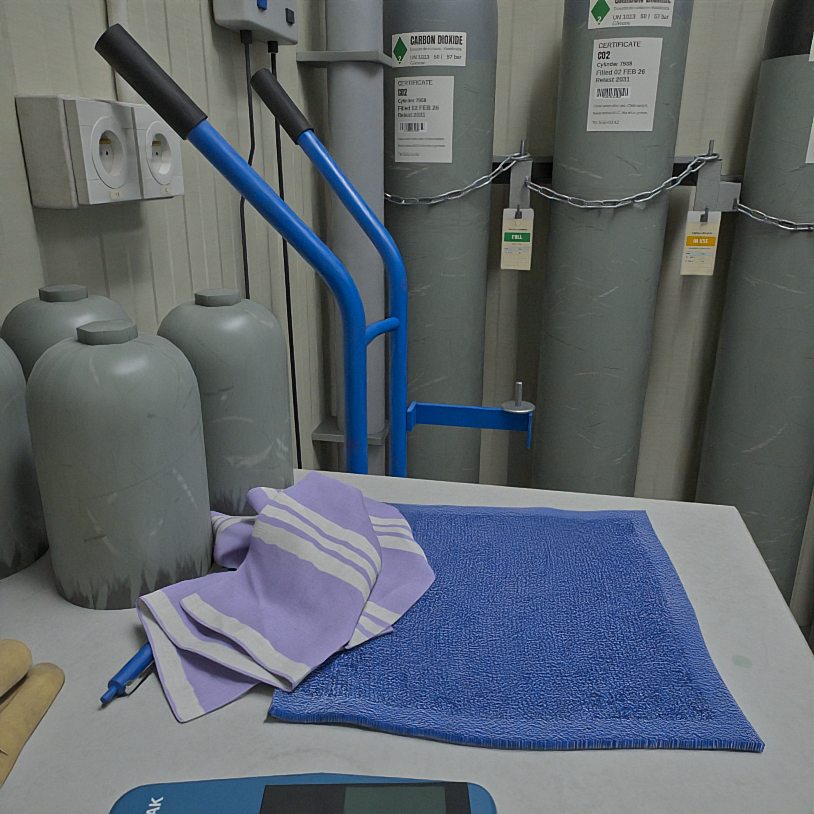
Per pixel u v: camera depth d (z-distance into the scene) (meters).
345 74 1.264
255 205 0.695
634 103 1.312
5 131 0.612
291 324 1.208
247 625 0.390
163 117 0.663
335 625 0.390
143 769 0.318
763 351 1.465
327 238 1.510
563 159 1.409
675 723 0.339
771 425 1.496
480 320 1.560
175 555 0.435
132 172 0.699
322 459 1.579
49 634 0.406
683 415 1.793
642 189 1.364
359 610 0.397
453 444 1.604
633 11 1.267
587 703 0.351
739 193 1.430
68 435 0.393
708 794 0.308
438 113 1.377
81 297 0.536
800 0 1.296
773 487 1.534
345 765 0.320
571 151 1.386
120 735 0.337
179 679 0.369
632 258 1.404
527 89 1.628
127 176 0.690
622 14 1.272
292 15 1.071
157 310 0.866
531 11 1.579
